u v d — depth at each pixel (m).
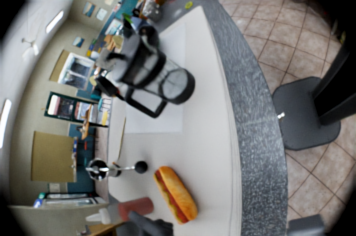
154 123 0.389
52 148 2.765
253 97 0.214
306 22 0.585
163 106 0.318
